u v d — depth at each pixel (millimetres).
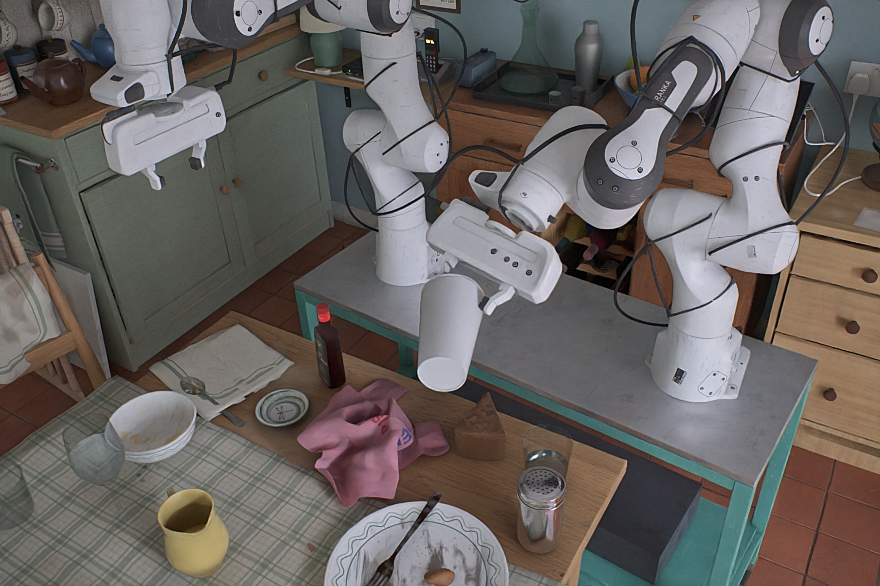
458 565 1145
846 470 2239
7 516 1255
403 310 1743
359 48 2978
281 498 1268
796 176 2333
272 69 2889
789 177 2166
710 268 1380
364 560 1156
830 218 1926
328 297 1795
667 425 1422
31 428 2508
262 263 3160
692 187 2079
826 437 2265
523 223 1109
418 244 1785
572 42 2520
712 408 1454
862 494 2167
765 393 1481
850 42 2109
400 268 1804
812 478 2220
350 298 1788
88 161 2330
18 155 2269
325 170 3296
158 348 2797
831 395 2113
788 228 1247
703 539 1806
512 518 1220
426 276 1823
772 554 2021
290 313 2967
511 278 1043
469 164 2469
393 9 1382
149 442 1373
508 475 1292
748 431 1402
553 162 1073
